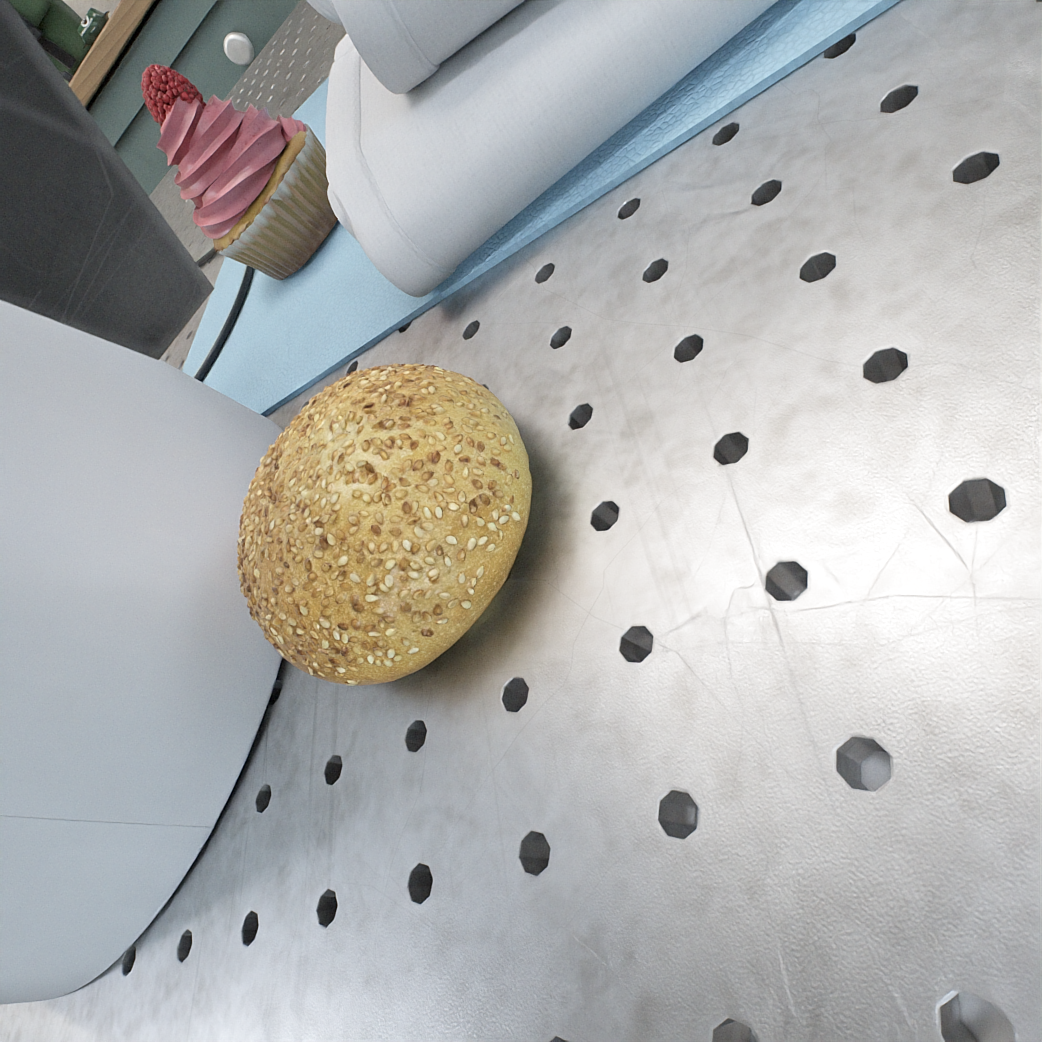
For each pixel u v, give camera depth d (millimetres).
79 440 142
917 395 91
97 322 53
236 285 341
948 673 76
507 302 170
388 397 121
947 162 104
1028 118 98
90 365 157
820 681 84
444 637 117
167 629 144
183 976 140
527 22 151
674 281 133
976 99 105
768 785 83
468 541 112
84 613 132
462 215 166
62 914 140
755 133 136
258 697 159
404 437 115
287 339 257
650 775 93
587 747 101
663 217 144
